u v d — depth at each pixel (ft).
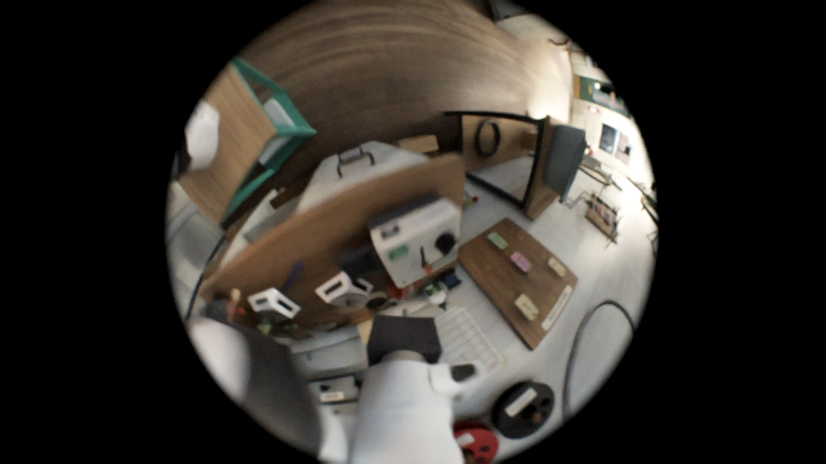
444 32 1.527
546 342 0.928
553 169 1.572
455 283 1.598
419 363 0.333
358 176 1.081
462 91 2.939
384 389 0.234
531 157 5.018
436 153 3.243
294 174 2.563
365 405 0.189
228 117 0.301
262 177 1.568
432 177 0.879
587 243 1.571
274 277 0.726
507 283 1.611
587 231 1.740
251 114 0.438
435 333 0.532
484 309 1.508
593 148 5.596
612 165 4.205
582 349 0.572
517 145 4.199
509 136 3.771
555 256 1.635
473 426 0.457
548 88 3.546
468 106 3.312
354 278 0.910
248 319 0.749
